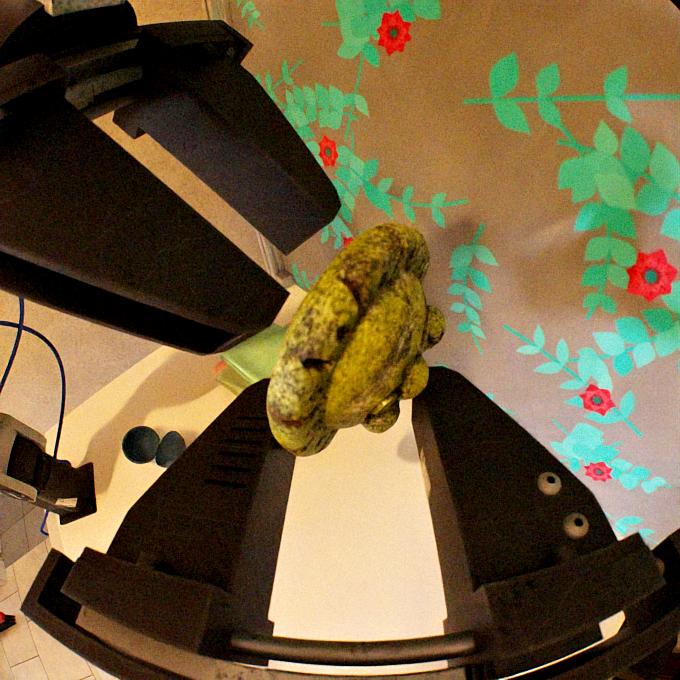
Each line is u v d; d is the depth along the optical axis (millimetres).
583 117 107
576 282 176
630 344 156
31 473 230
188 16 333
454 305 298
